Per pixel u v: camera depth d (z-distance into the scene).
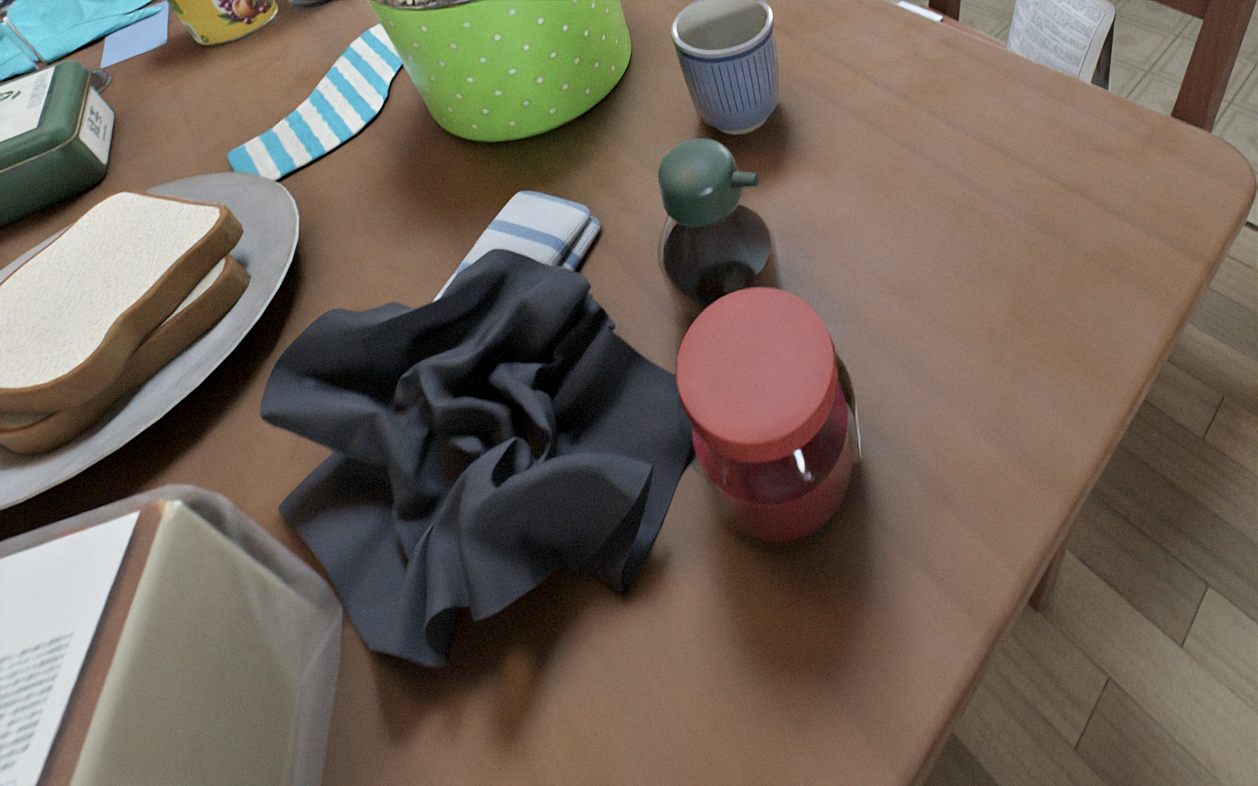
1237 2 0.694
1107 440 0.305
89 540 0.210
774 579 0.280
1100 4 0.642
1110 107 0.461
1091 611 0.783
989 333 0.349
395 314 0.343
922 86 0.502
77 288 0.391
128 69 0.670
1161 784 0.674
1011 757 0.702
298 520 0.315
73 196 0.529
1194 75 0.752
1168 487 0.867
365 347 0.338
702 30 0.492
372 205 0.479
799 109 0.499
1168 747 0.693
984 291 0.368
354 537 0.304
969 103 0.481
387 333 0.341
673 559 0.290
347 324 0.332
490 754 0.250
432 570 0.266
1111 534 0.837
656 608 0.277
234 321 0.397
